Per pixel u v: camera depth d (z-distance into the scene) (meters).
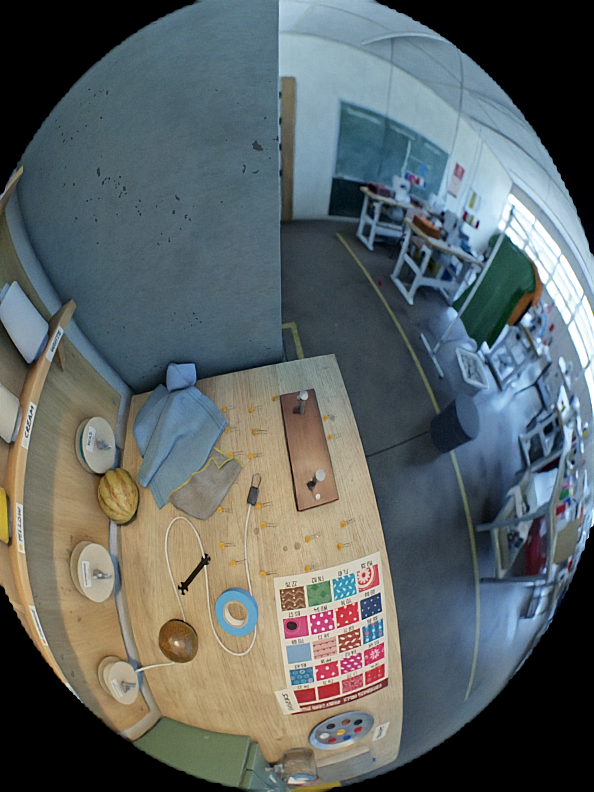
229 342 0.399
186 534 0.292
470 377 1.272
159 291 0.264
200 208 0.193
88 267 0.173
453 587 0.736
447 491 1.079
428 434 1.290
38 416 0.127
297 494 0.319
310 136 1.860
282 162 2.128
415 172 2.161
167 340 0.348
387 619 0.217
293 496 0.332
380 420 1.353
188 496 0.315
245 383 0.433
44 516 0.098
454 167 1.797
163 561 0.263
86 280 0.185
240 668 0.180
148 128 0.087
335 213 2.950
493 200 1.947
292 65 0.896
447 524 0.970
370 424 1.341
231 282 0.295
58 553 0.100
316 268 2.200
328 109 1.494
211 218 0.208
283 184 2.416
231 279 0.290
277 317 0.376
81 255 0.153
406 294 1.988
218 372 0.467
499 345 1.447
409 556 0.919
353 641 0.204
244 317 0.358
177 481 0.328
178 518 0.301
